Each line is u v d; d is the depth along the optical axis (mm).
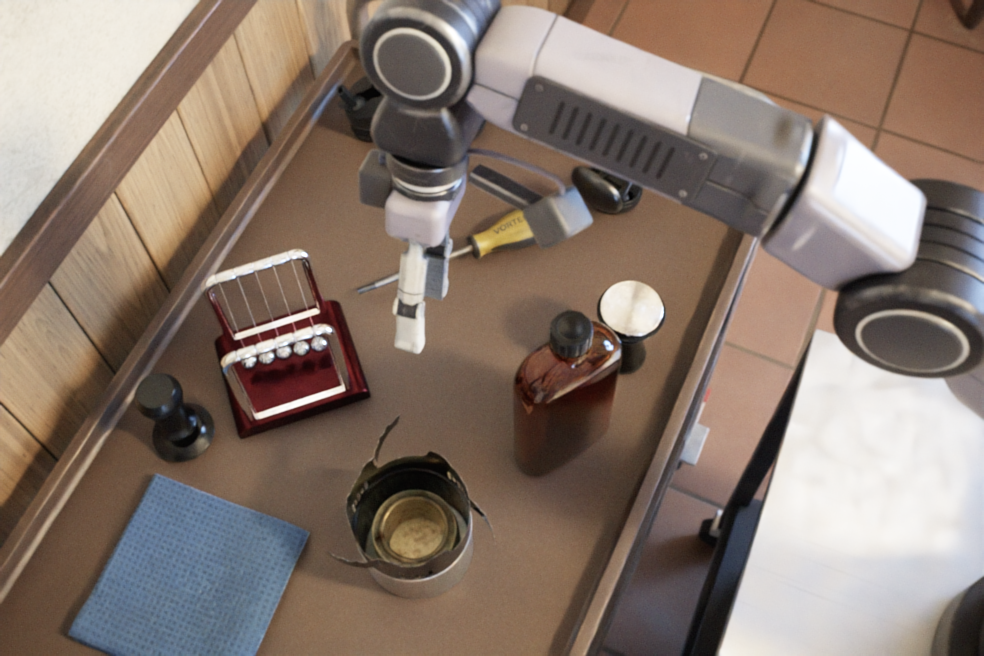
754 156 489
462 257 1071
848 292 524
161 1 946
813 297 1955
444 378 1007
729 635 989
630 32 2308
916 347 521
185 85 996
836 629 983
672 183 513
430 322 1037
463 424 982
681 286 1036
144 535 939
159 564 926
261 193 1125
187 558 927
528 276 1054
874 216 497
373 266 1074
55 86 857
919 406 1086
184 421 954
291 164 1145
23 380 964
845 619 987
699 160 498
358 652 887
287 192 1127
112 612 906
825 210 488
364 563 817
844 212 490
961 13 2272
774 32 2281
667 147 499
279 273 1078
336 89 1191
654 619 1692
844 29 2271
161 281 1129
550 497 942
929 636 972
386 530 903
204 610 903
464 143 549
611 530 923
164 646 887
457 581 905
